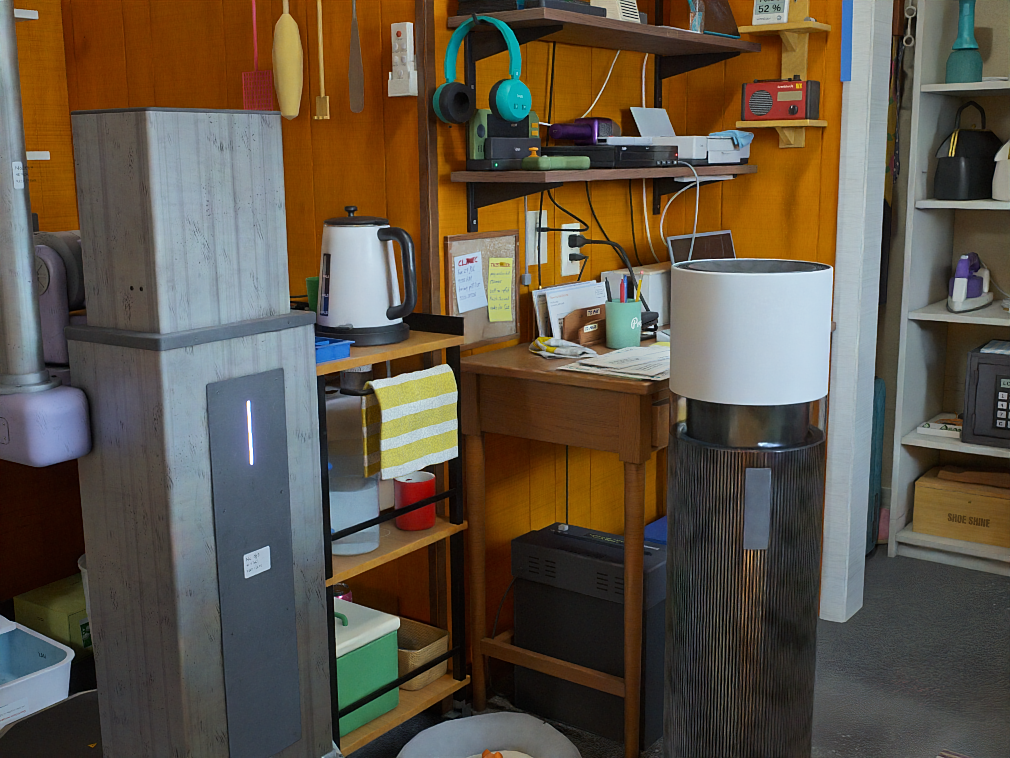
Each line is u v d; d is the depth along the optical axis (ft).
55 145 9.140
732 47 8.416
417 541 6.866
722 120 9.132
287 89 7.426
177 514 4.596
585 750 7.257
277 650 5.140
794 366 5.425
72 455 4.702
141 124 4.403
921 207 10.001
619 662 7.236
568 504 8.793
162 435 4.518
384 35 7.119
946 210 10.821
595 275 8.759
